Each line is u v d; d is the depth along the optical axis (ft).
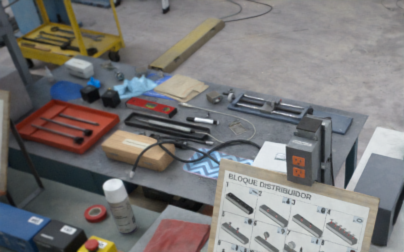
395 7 16.429
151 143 6.195
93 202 6.006
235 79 13.158
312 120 4.343
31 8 14.164
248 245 4.754
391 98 12.422
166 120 6.818
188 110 7.082
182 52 13.878
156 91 7.415
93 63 8.101
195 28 14.995
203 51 14.311
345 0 16.877
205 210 8.312
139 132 6.706
